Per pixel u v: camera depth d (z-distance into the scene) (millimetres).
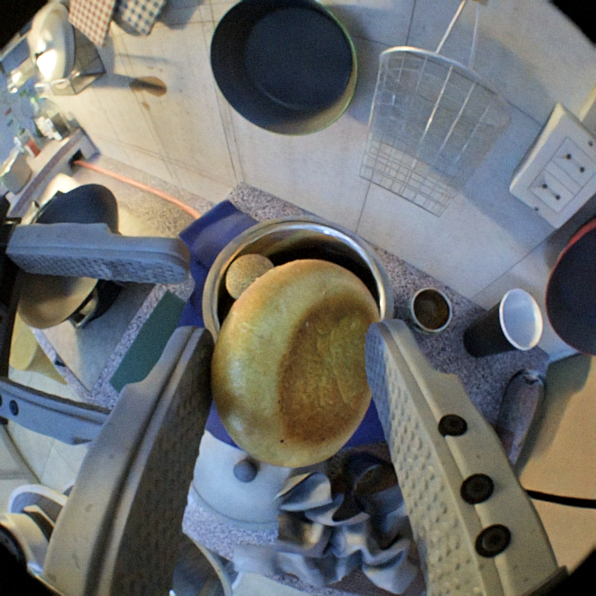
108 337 521
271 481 367
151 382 65
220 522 364
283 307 86
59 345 510
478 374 447
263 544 351
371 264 421
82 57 363
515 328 399
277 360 82
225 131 463
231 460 376
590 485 181
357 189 435
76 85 398
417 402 59
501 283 409
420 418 55
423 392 61
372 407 429
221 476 368
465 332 466
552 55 101
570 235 247
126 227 611
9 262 104
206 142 518
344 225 538
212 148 528
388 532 309
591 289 245
